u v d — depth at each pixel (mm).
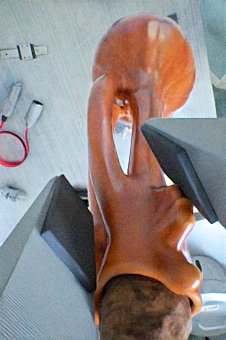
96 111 111
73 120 507
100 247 75
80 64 464
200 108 496
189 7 427
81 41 449
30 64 465
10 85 464
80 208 71
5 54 456
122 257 53
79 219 65
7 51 451
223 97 1351
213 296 541
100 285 54
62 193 64
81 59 461
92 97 124
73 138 523
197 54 457
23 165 548
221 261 658
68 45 452
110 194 75
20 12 431
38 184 567
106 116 109
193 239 629
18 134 520
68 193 68
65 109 498
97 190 81
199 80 475
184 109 497
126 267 51
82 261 52
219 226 612
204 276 583
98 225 81
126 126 512
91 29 441
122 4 426
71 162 545
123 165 547
